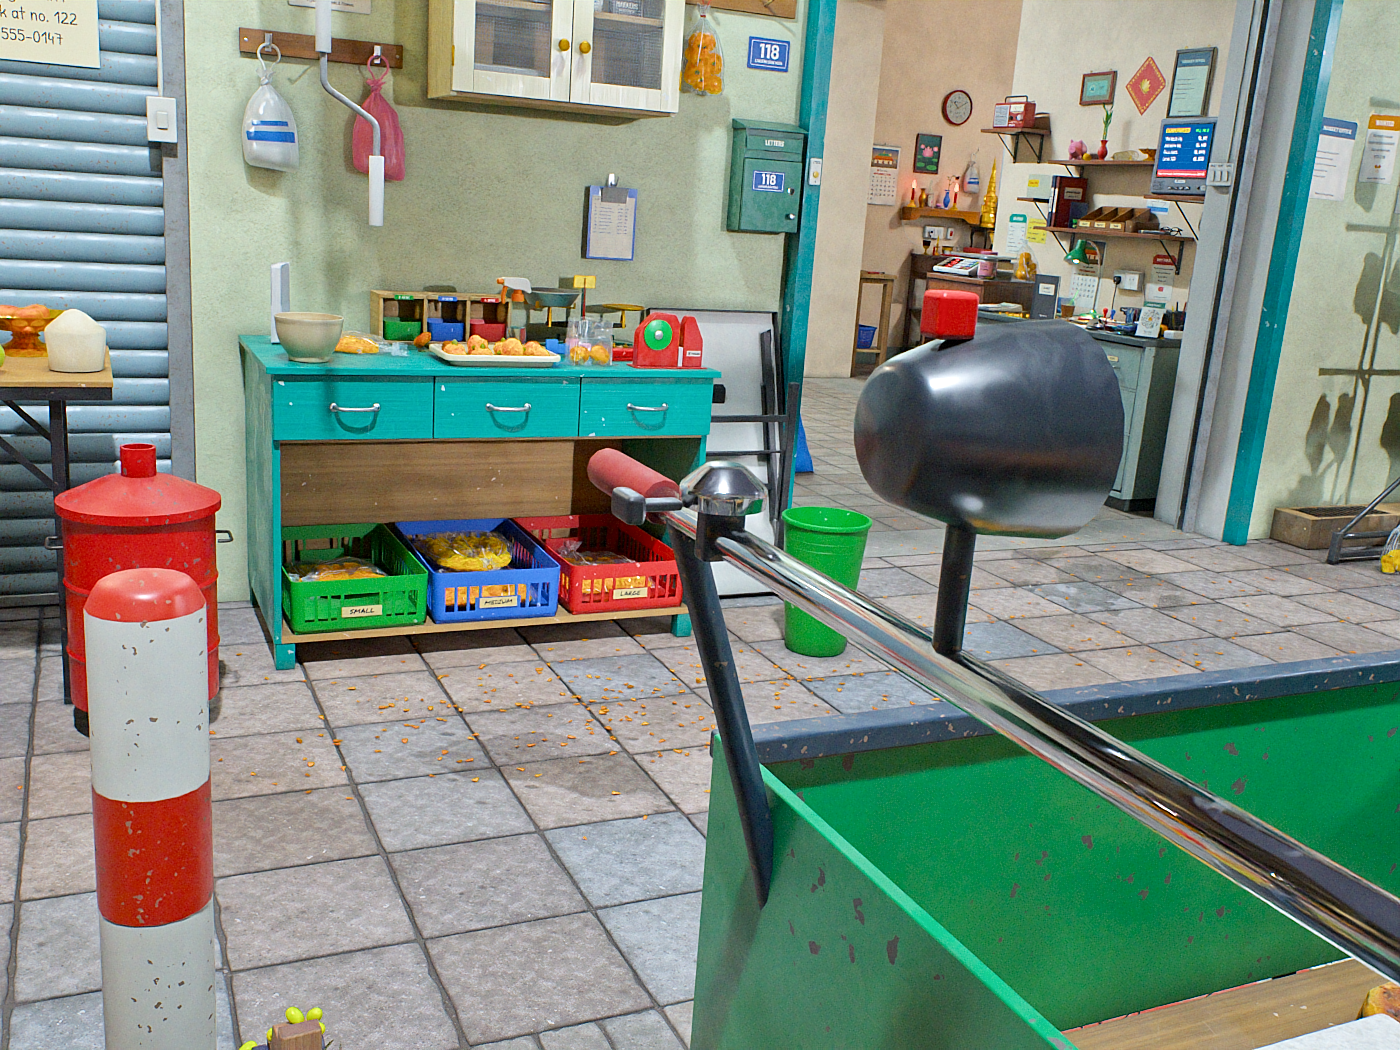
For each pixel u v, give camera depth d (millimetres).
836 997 877
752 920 988
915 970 788
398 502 3827
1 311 3017
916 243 10513
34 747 2718
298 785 2628
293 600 3191
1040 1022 693
